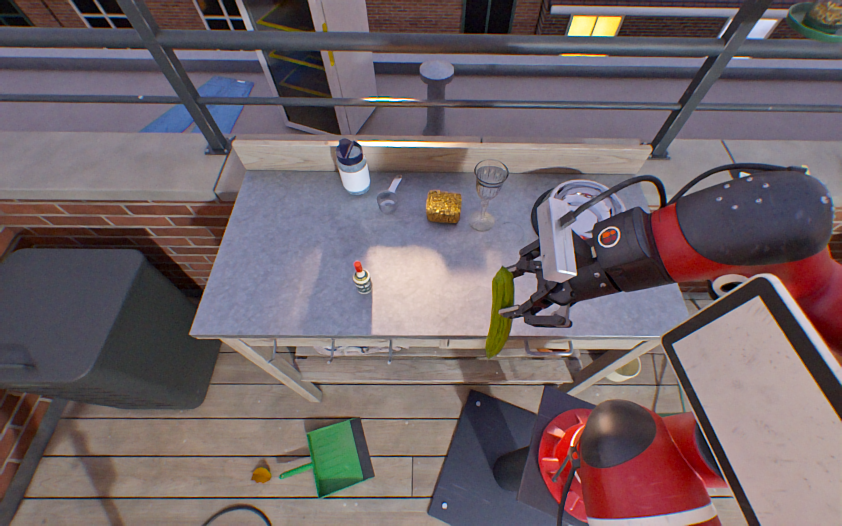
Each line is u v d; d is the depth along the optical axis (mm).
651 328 813
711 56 952
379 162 1007
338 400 1576
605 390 1614
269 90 2637
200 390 1530
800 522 300
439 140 1254
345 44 918
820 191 300
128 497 1411
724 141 1274
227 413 1543
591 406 787
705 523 365
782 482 311
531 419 1538
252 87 2652
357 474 1434
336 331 798
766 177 322
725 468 368
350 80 2130
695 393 396
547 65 2701
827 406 270
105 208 1235
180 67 995
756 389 324
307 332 796
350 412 1552
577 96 2657
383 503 1392
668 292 859
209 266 1567
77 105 2522
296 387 1320
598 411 475
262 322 806
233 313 816
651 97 2665
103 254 1182
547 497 702
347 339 892
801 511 298
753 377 326
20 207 1230
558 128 2480
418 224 947
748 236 317
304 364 1348
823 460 277
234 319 809
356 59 2117
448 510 1373
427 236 929
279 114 2508
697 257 350
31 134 1238
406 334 798
